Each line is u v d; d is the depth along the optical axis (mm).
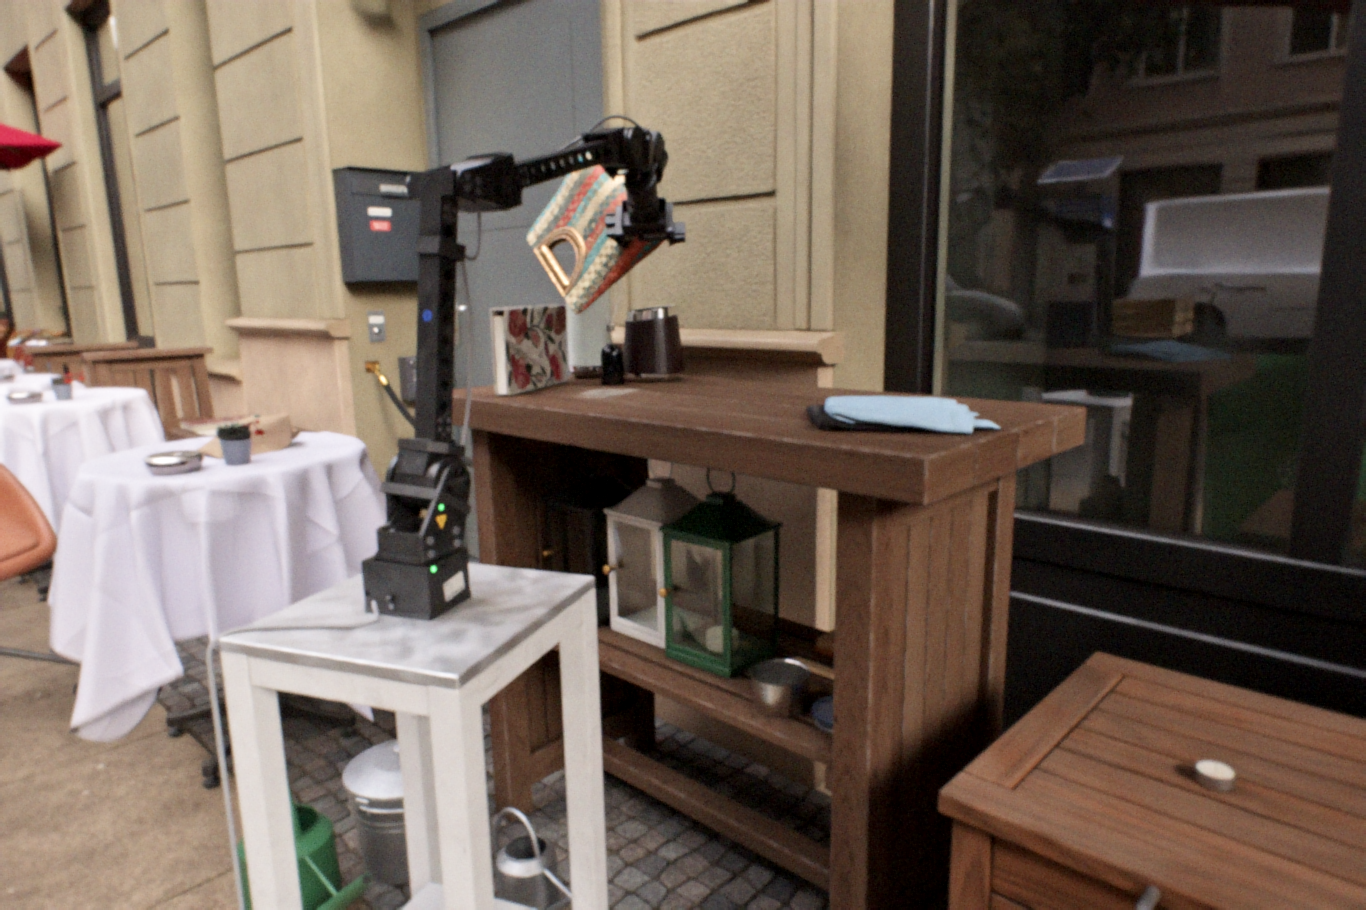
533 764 1894
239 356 4423
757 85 1825
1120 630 1700
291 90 3272
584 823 1220
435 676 895
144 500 1820
